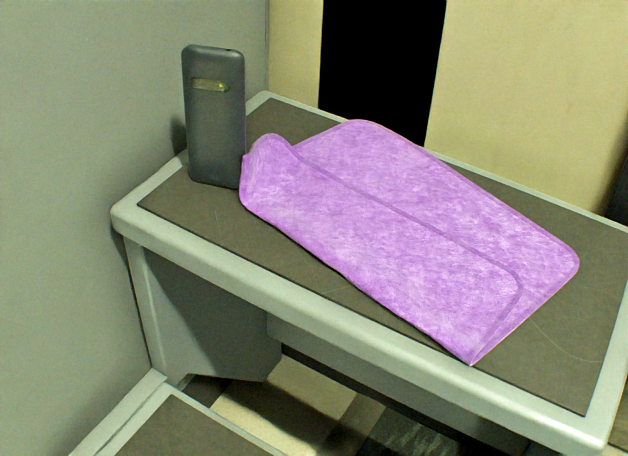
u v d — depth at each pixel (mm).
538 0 487
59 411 572
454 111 588
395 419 868
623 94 488
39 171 451
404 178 539
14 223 447
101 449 585
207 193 521
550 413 375
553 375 394
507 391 388
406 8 556
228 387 902
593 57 486
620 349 412
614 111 501
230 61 452
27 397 524
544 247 480
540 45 507
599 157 531
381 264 457
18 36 390
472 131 590
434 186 532
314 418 868
